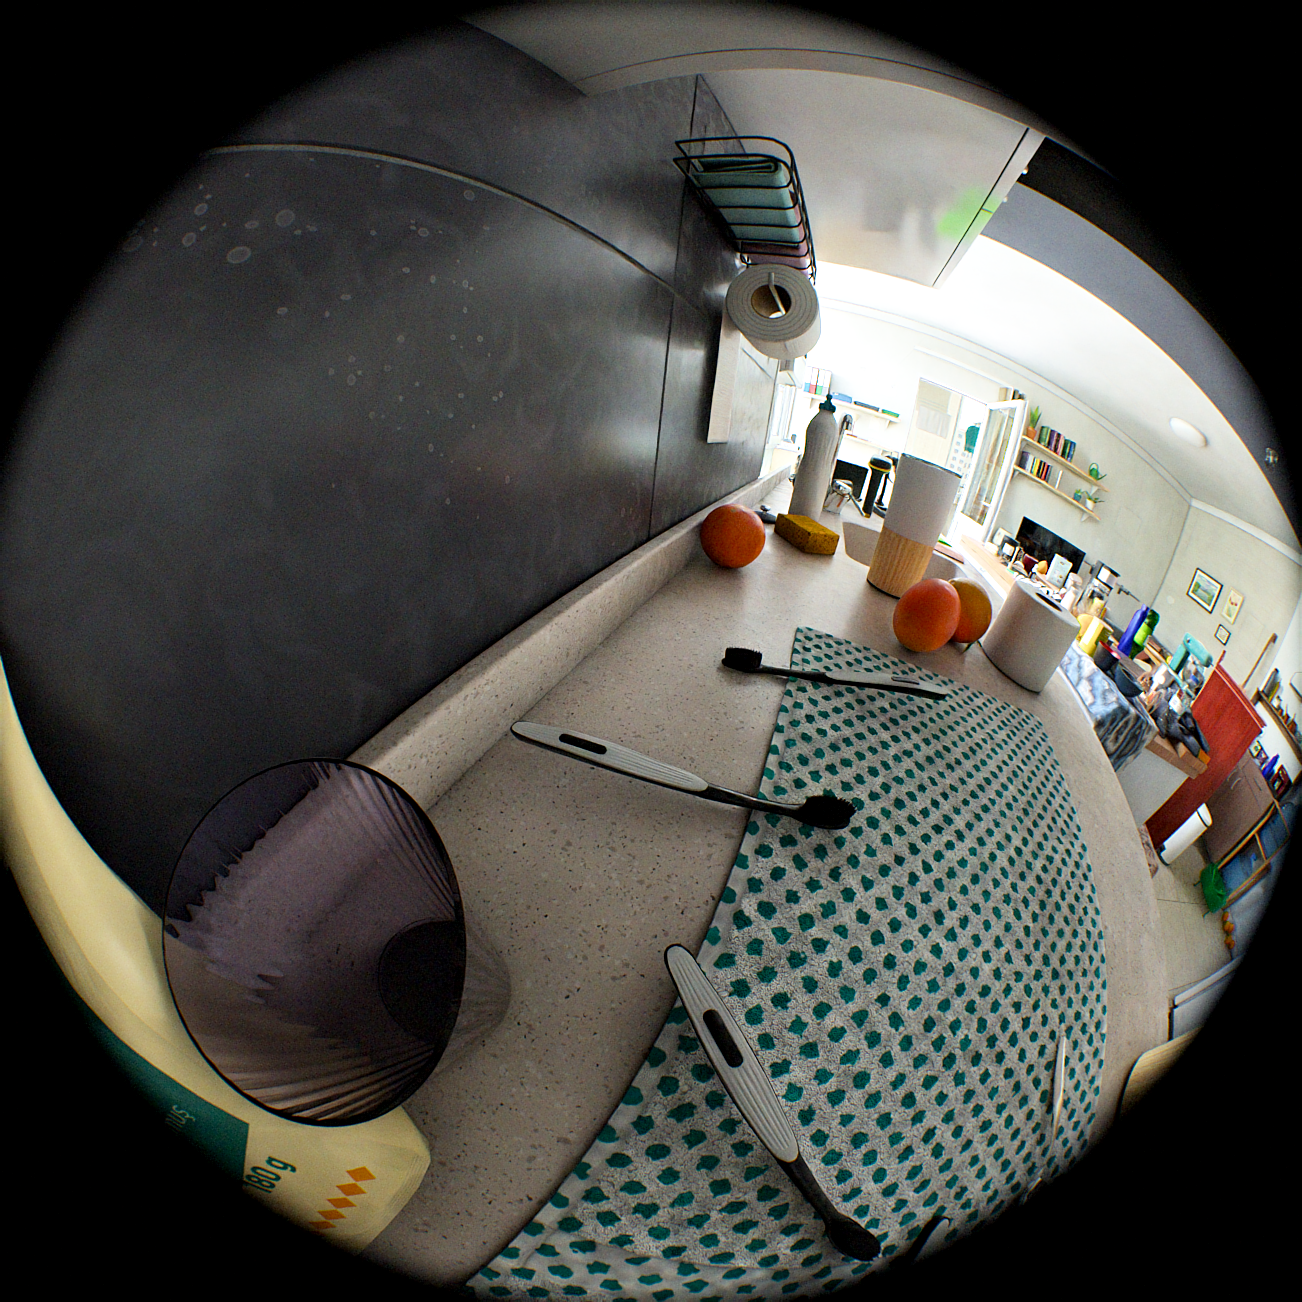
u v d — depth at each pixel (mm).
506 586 197
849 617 370
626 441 251
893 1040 75
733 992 105
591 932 127
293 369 58
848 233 290
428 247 67
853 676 255
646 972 115
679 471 362
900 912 126
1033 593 281
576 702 237
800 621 350
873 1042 77
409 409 104
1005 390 1836
